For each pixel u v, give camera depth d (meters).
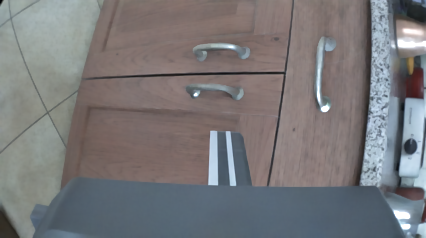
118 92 0.763
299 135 0.487
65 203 0.078
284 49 0.530
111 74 0.797
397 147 0.579
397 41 0.489
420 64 0.865
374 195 0.086
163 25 0.720
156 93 0.684
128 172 0.690
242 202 0.084
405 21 0.477
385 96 0.393
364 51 0.449
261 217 0.079
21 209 0.828
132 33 0.786
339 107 0.459
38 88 0.870
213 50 0.618
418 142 0.573
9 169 0.796
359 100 0.443
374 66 0.409
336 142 0.452
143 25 0.764
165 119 0.663
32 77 0.848
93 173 0.765
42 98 0.885
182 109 0.633
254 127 0.535
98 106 0.805
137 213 0.078
